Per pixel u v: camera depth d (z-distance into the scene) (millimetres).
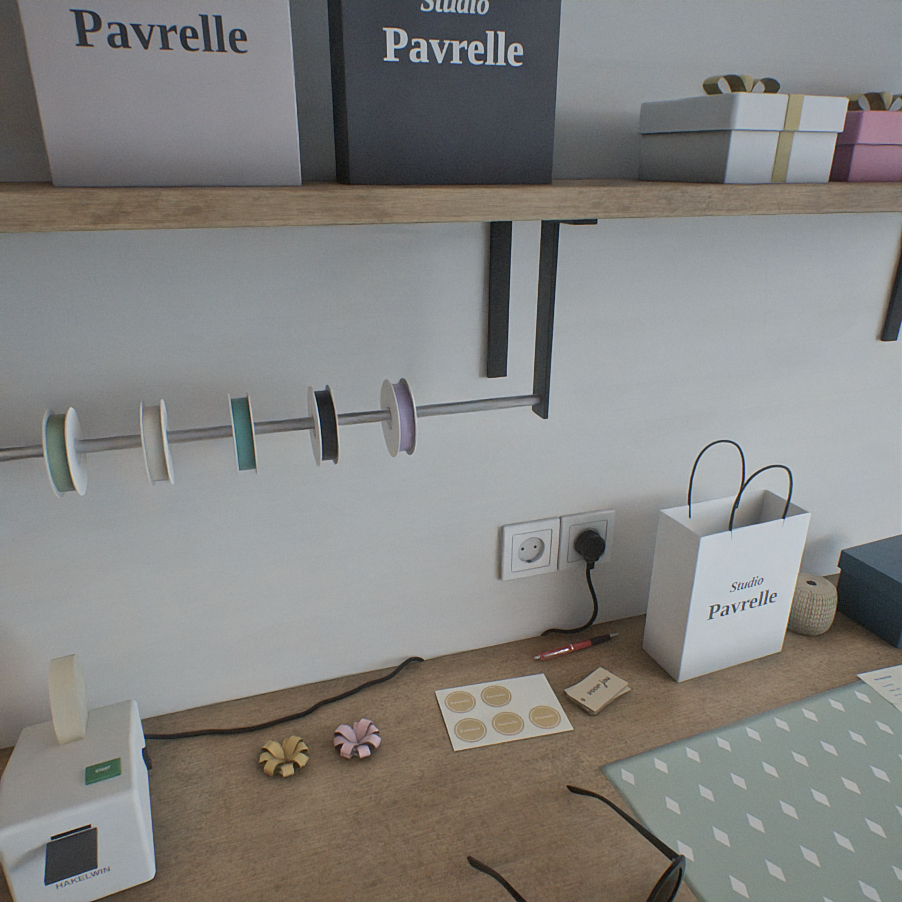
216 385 774
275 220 511
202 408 778
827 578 1194
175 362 752
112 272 703
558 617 1051
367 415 699
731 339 968
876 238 984
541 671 975
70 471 597
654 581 972
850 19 854
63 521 775
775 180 678
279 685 939
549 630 1045
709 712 904
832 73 873
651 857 716
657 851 722
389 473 878
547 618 1045
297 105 702
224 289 741
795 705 915
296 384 802
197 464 799
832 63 868
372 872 700
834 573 1212
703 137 673
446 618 986
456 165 605
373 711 903
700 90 827
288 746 832
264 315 764
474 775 810
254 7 519
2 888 683
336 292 779
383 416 704
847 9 848
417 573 944
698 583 899
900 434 1140
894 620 1020
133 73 511
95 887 660
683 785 798
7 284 679
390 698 925
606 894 679
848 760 832
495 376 866
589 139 806
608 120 805
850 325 1026
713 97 649
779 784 799
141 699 883
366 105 570
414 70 570
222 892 680
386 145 585
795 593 1038
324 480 854
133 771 664
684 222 882
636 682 955
